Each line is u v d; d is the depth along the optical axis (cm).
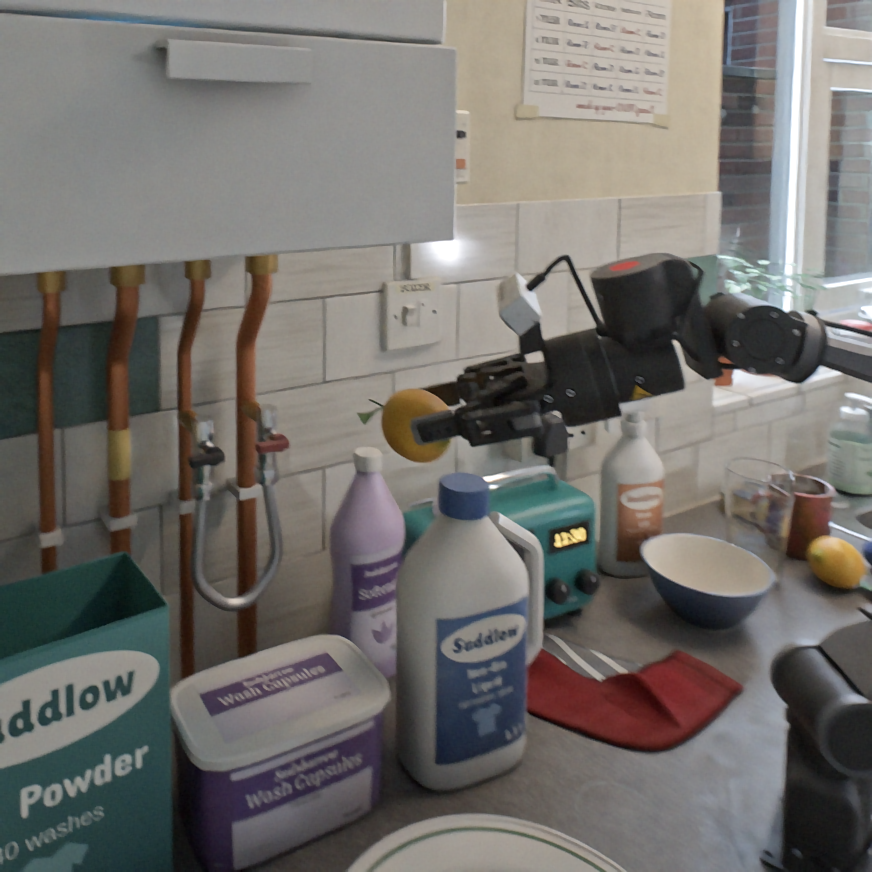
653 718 81.5
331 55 57.3
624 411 108.9
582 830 69.3
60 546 80.4
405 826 69.7
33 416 78.3
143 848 62.0
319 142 57.2
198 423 77.8
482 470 107.8
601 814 70.9
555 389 64.4
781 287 147.0
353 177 58.8
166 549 86.1
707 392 131.0
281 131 55.7
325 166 57.6
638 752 78.1
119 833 60.9
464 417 63.7
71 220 49.0
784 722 82.2
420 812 71.1
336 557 86.8
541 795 73.0
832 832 62.9
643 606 102.7
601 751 78.3
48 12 48.9
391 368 99.3
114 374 78.4
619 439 110.8
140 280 74.6
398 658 76.2
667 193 124.2
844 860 62.3
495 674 73.8
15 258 47.5
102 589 69.3
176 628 87.2
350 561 86.0
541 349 66.8
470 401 73.0
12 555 78.2
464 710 72.7
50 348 73.7
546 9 109.2
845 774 64.3
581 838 68.5
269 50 52.0
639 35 118.6
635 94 119.0
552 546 96.3
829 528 113.7
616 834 68.9
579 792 73.3
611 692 85.0
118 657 60.0
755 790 73.5
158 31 50.9
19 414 77.7
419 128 61.5
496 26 105.3
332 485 96.0
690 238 126.4
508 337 108.6
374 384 98.1
